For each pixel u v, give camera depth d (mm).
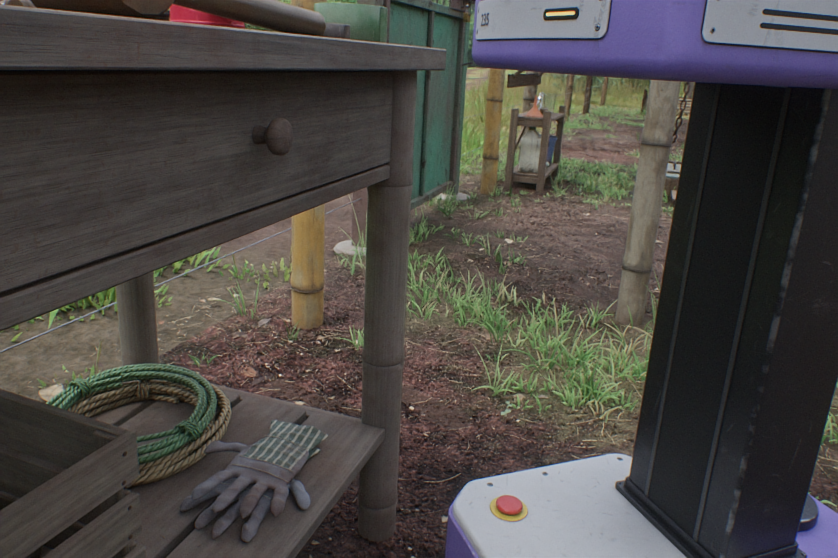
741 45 415
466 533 803
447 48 3528
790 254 633
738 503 714
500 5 541
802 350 677
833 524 849
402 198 966
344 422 1076
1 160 374
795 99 616
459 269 2624
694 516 770
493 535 791
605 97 14371
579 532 804
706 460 747
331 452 993
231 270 2513
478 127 7383
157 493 882
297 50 577
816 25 431
